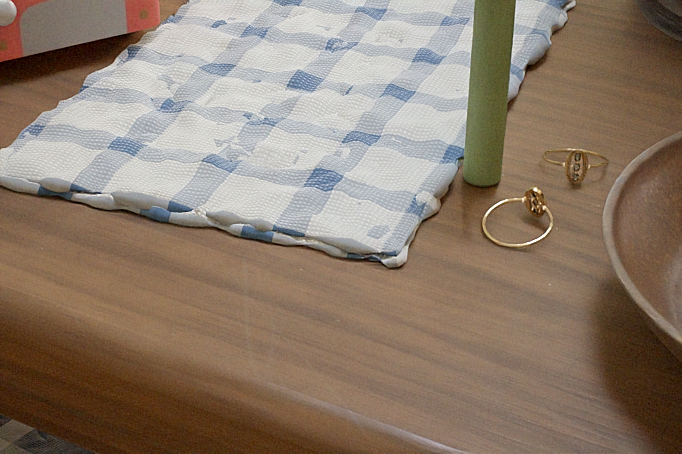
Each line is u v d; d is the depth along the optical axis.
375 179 0.440
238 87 0.487
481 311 0.392
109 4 0.500
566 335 0.384
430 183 0.436
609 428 0.354
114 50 0.516
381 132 0.464
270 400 0.363
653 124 0.480
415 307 0.393
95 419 0.393
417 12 0.540
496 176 0.444
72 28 0.497
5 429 0.711
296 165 0.446
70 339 0.384
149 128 0.463
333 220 0.421
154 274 0.403
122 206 0.429
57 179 0.433
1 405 0.508
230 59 0.505
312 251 0.414
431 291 0.400
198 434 0.374
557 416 0.357
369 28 0.530
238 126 0.465
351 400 0.361
